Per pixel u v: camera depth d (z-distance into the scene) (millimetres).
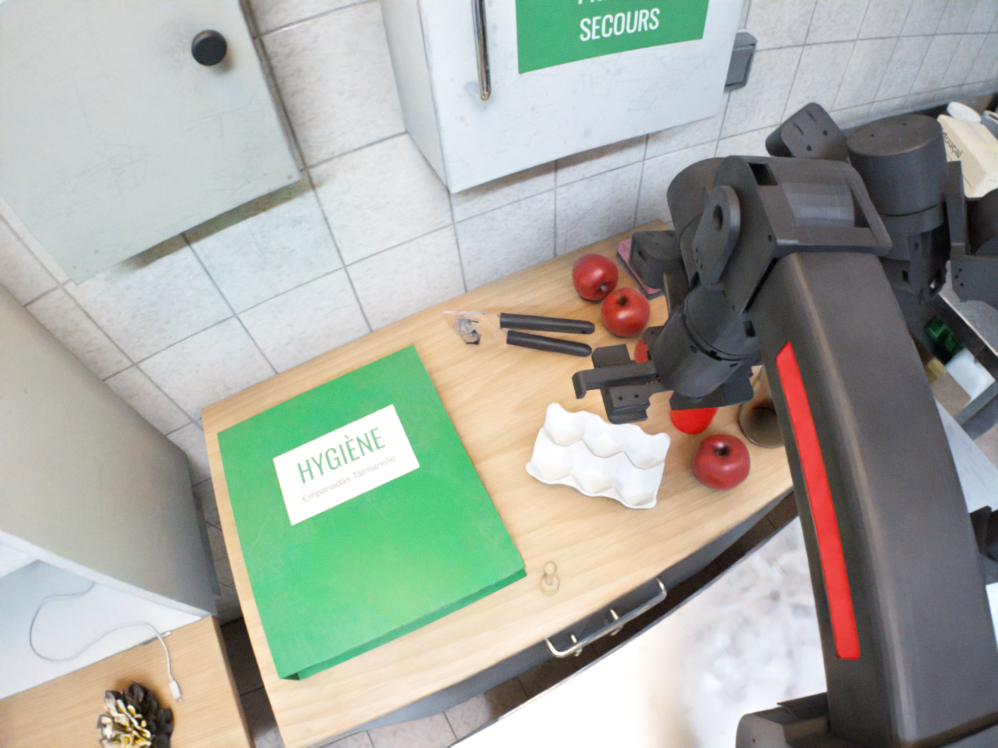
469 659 512
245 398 691
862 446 160
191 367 622
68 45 251
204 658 554
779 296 202
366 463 583
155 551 525
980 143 668
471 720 1191
